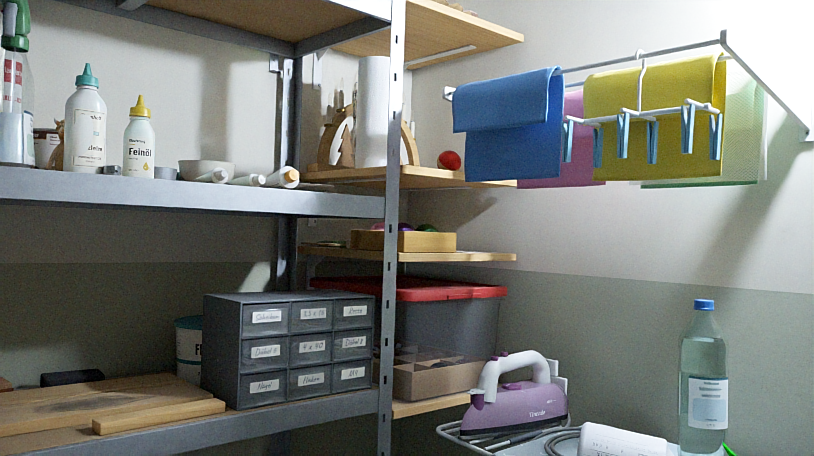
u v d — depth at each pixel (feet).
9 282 3.975
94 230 4.293
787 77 3.387
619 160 3.659
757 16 3.893
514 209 5.208
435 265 5.860
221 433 3.451
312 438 5.488
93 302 4.299
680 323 4.185
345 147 5.338
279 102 5.206
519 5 5.226
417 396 4.522
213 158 4.839
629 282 4.454
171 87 4.617
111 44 4.341
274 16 4.524
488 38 5.075
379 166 4.486
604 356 4.581
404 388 4.535
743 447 3.887
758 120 3.421
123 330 4.431
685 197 4.182
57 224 4.145
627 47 4.513
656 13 4.363
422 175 4.435
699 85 3.196
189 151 4.714
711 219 4.058
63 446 2.956
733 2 3.997
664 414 4.249
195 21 4.608
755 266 3.862
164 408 3.397
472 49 5.388
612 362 4.534
